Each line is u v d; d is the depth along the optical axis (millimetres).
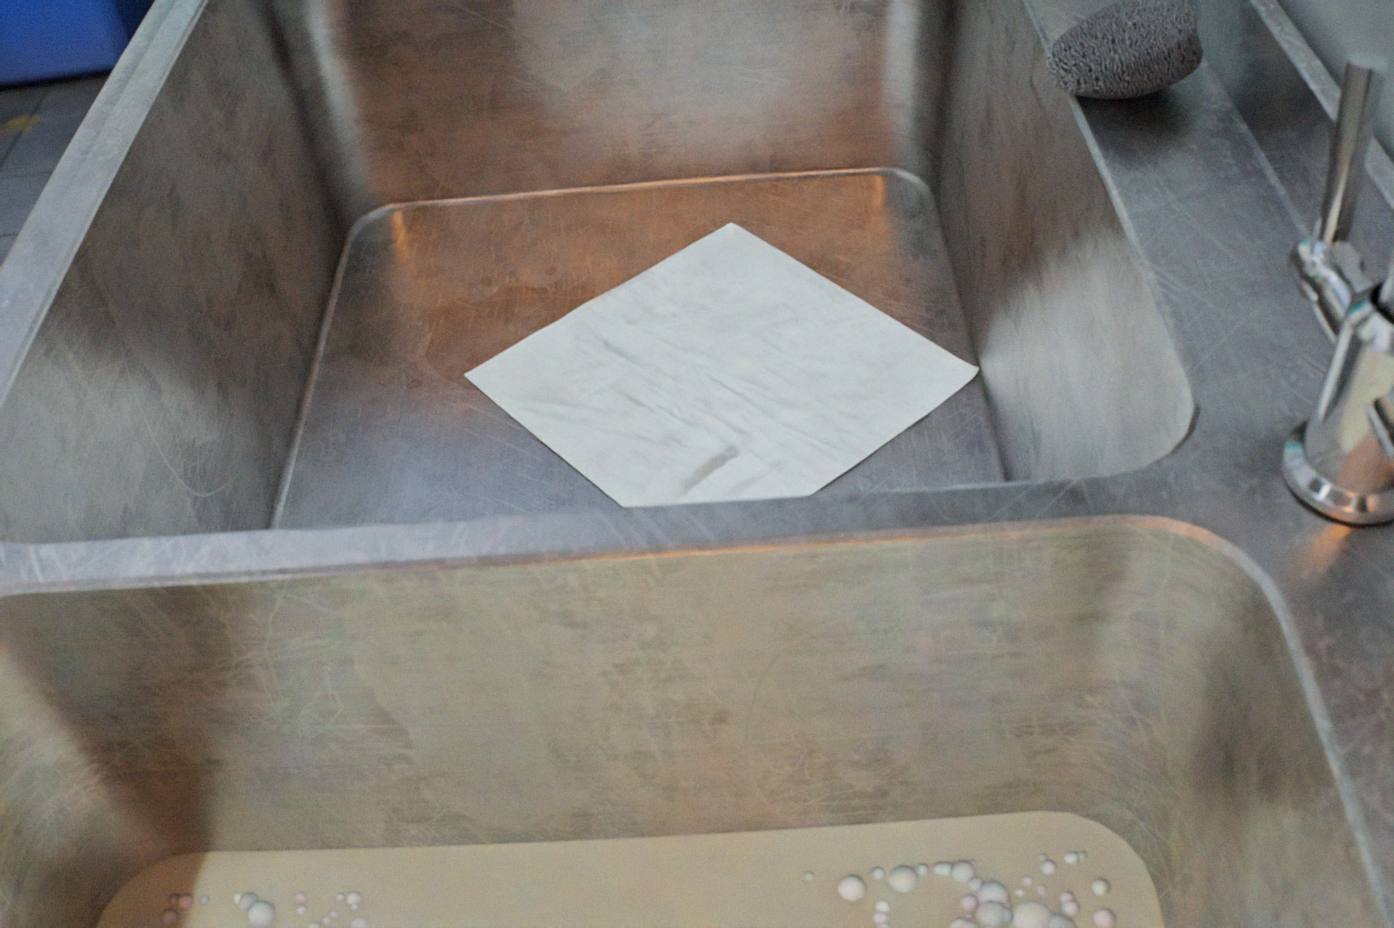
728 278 1053
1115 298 636
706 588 511
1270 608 464
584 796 609
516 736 575
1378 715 424
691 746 583
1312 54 599
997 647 541
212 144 854
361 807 613
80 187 702
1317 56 621
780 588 512
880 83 1088
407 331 1039
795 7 1040
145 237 748
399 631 525
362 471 937
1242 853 493
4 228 2278
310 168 1050
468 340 1026
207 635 525
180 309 789
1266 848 470
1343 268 486
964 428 926
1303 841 438
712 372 979
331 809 614
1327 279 487
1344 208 482
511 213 1138
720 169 1143
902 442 921
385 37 1047
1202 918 535
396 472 934
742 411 949
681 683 552
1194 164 644
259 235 929
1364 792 405
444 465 935
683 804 616
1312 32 623
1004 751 593
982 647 541
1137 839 606
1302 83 590
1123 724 571
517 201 1150
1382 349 432
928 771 602
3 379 593
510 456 937
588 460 926
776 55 1069
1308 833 434
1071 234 706
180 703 556
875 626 529
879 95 1096
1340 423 463
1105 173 645
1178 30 656
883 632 532
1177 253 596
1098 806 615
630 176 1146
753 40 1059
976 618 528
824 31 1055
